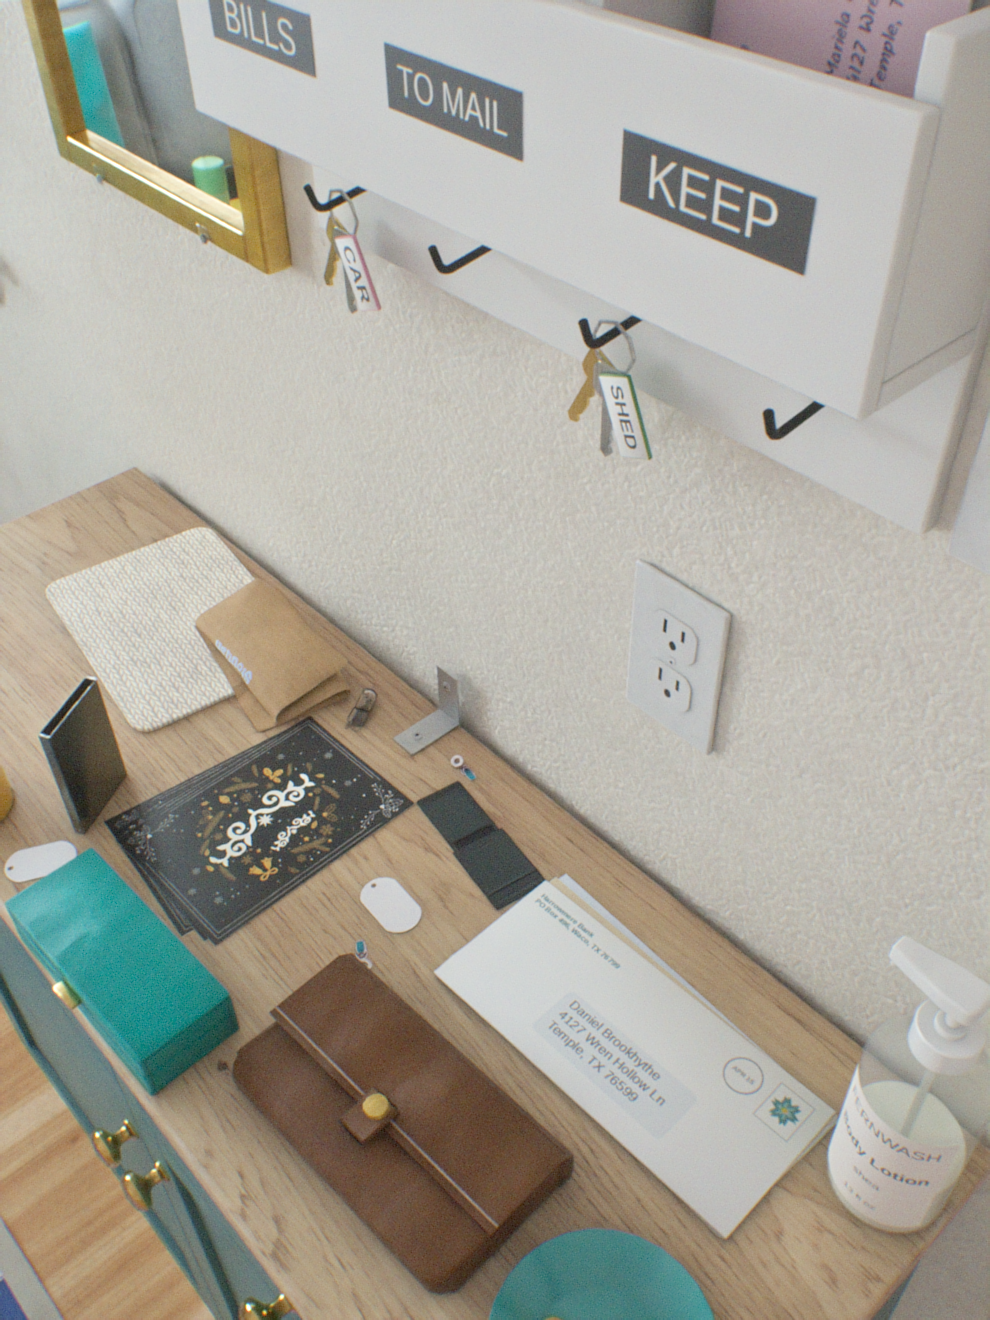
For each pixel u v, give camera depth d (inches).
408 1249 26.28
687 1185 27.98
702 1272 26.83
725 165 17.62
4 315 54.40
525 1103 29.72
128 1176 38.53
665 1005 31.33
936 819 25.55
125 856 35.35
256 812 36.40
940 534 22.06
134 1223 59.10
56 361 52.19
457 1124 27.90
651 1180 28.32
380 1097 28.16
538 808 36.41
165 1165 38.01
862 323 17.14
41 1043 56.89
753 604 26.65
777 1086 29.69
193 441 45.28
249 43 24.91
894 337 17.39
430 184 22.75
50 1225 59.09
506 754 38.46
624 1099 29.51
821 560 24.53
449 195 22.49
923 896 26.98
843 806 27.57
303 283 34.30
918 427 20.76
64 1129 62.58
